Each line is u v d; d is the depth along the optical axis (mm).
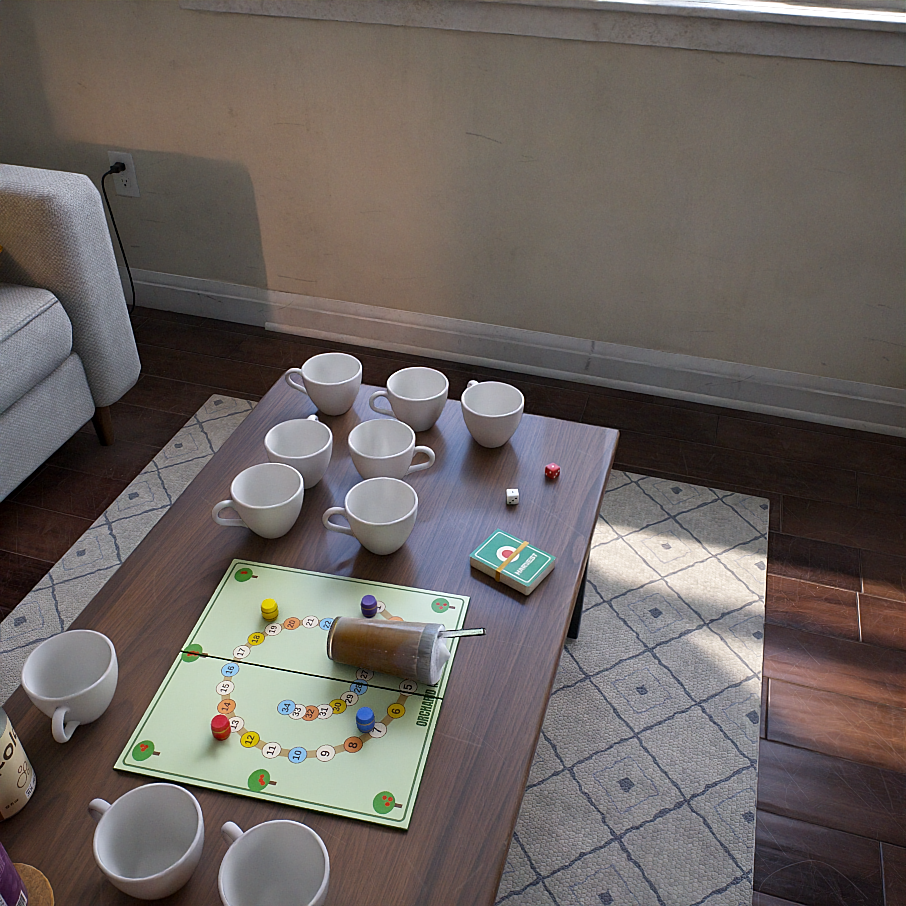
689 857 1263
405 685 965
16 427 1653
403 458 1184
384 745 906
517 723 932
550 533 1161
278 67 2017
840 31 1644
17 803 834
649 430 2079
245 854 768
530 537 1155
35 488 1900
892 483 1931
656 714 1453
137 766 885
